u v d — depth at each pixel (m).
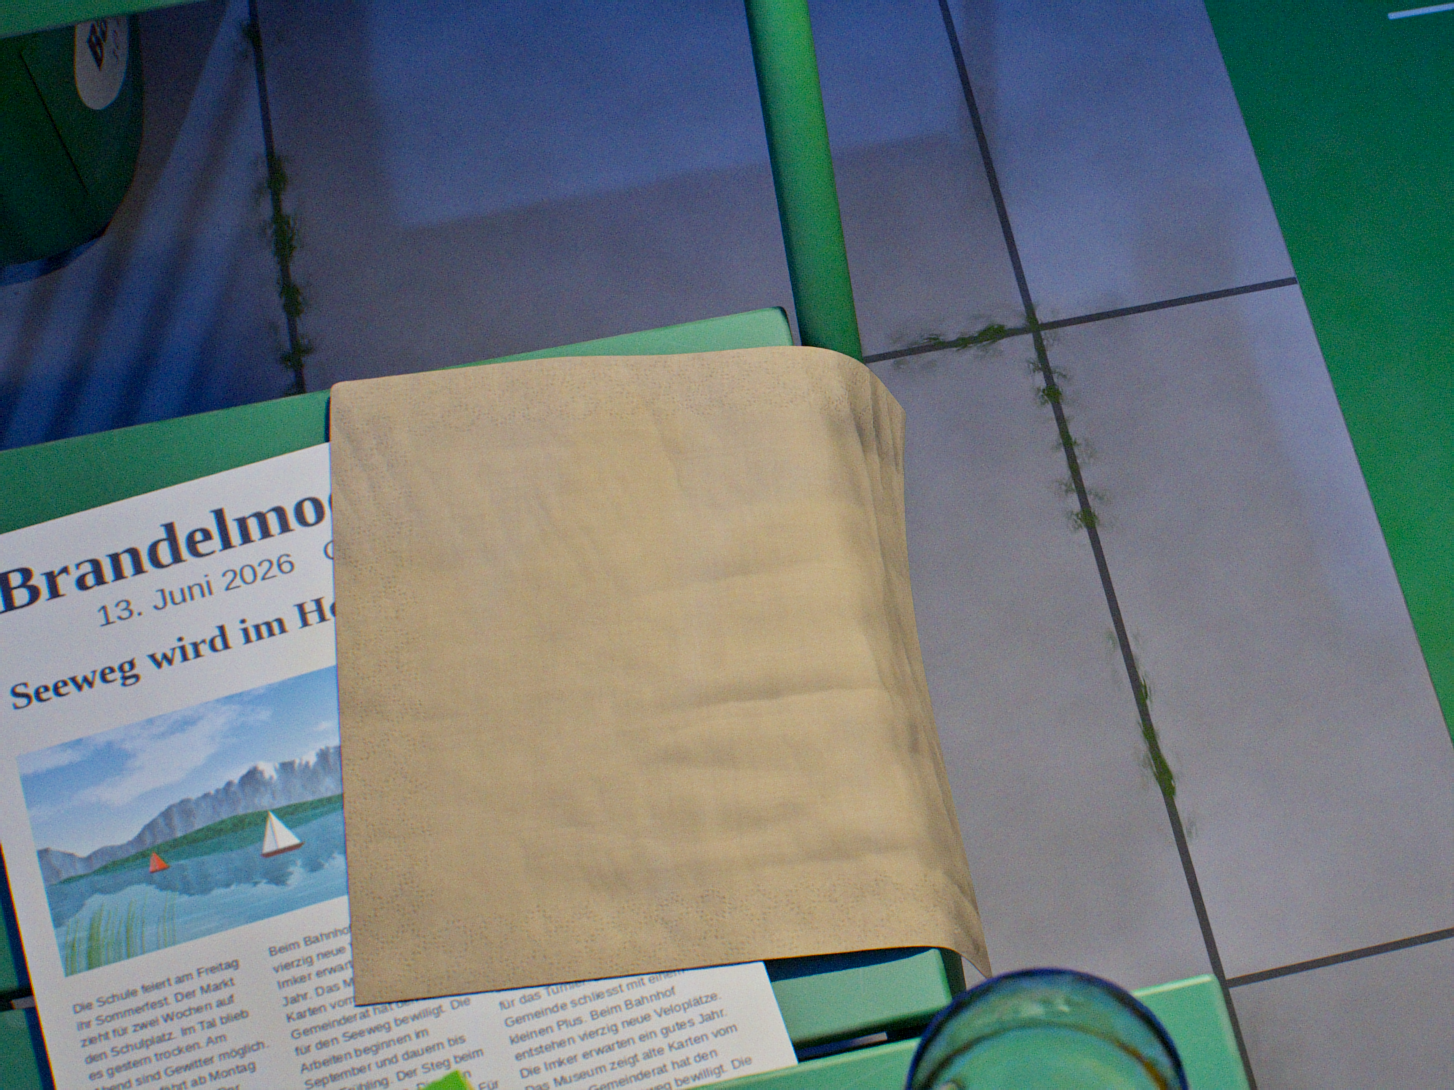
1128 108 1.674
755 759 0.980
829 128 1.654
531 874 0.952
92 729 0.966
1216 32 1.699
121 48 1.537
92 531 1.003
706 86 1.663
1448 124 1.678
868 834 0.972
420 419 1.033
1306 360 1.599
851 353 1.077
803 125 1.020
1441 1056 1.409
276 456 1.031
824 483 1.041
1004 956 1.420
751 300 1.595
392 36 1.667
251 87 1.643
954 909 0.982
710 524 1.025
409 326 1.572
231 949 0.932
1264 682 1.502
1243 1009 1.414
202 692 0.976
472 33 1.671
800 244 1.047
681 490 1.031
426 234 1.602
